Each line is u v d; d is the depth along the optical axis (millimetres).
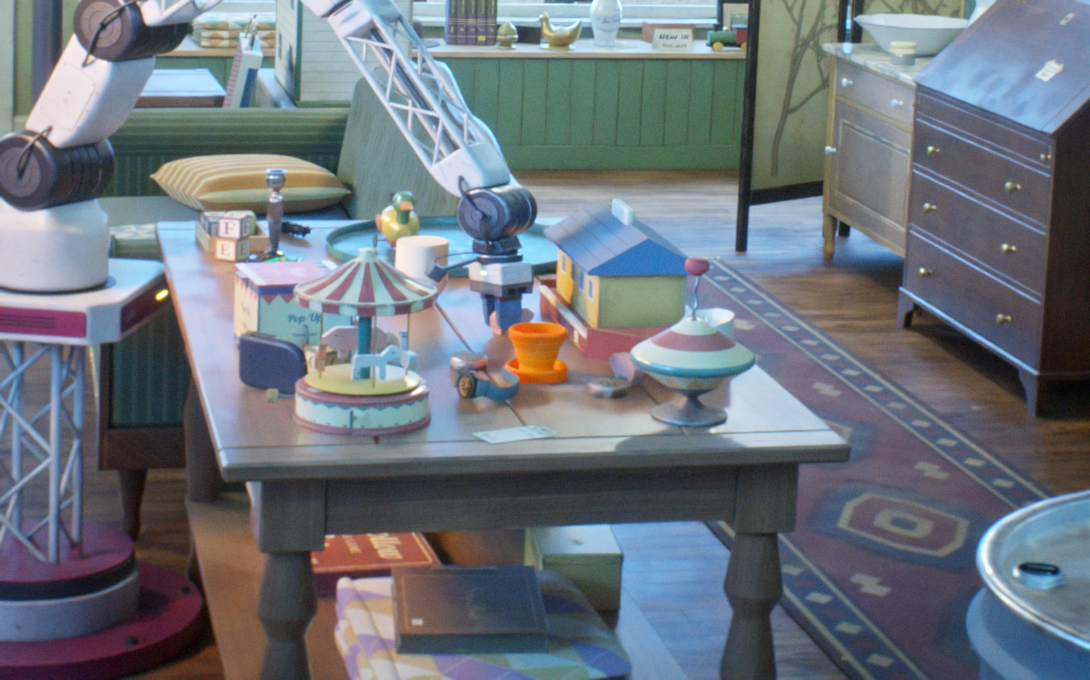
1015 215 5922
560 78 8922
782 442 3115
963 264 6240
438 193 4973
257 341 3277
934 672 4132
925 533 4873
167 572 4380
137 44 3895
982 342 6092
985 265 6100
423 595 3534
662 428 3161
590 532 3967
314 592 3067
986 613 2385
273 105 6900
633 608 3901
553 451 3041
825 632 4304
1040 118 5801
